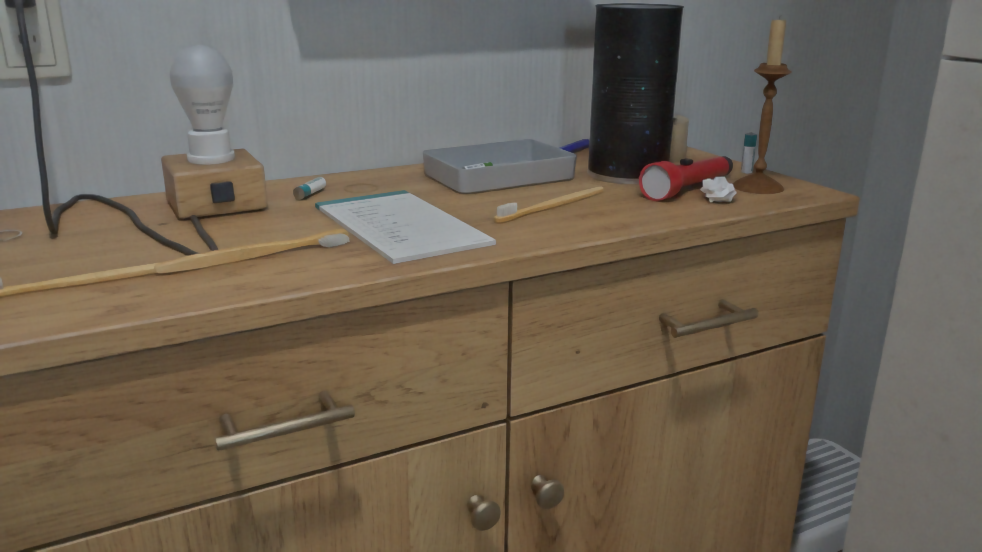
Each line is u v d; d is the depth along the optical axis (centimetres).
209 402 65.7
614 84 94.6
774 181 95.8
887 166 146.6
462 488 81.1
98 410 61.7
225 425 65.1
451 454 79.0
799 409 102.9
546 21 110.1
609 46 93.7
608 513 92.4
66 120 87.2
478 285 73.0
